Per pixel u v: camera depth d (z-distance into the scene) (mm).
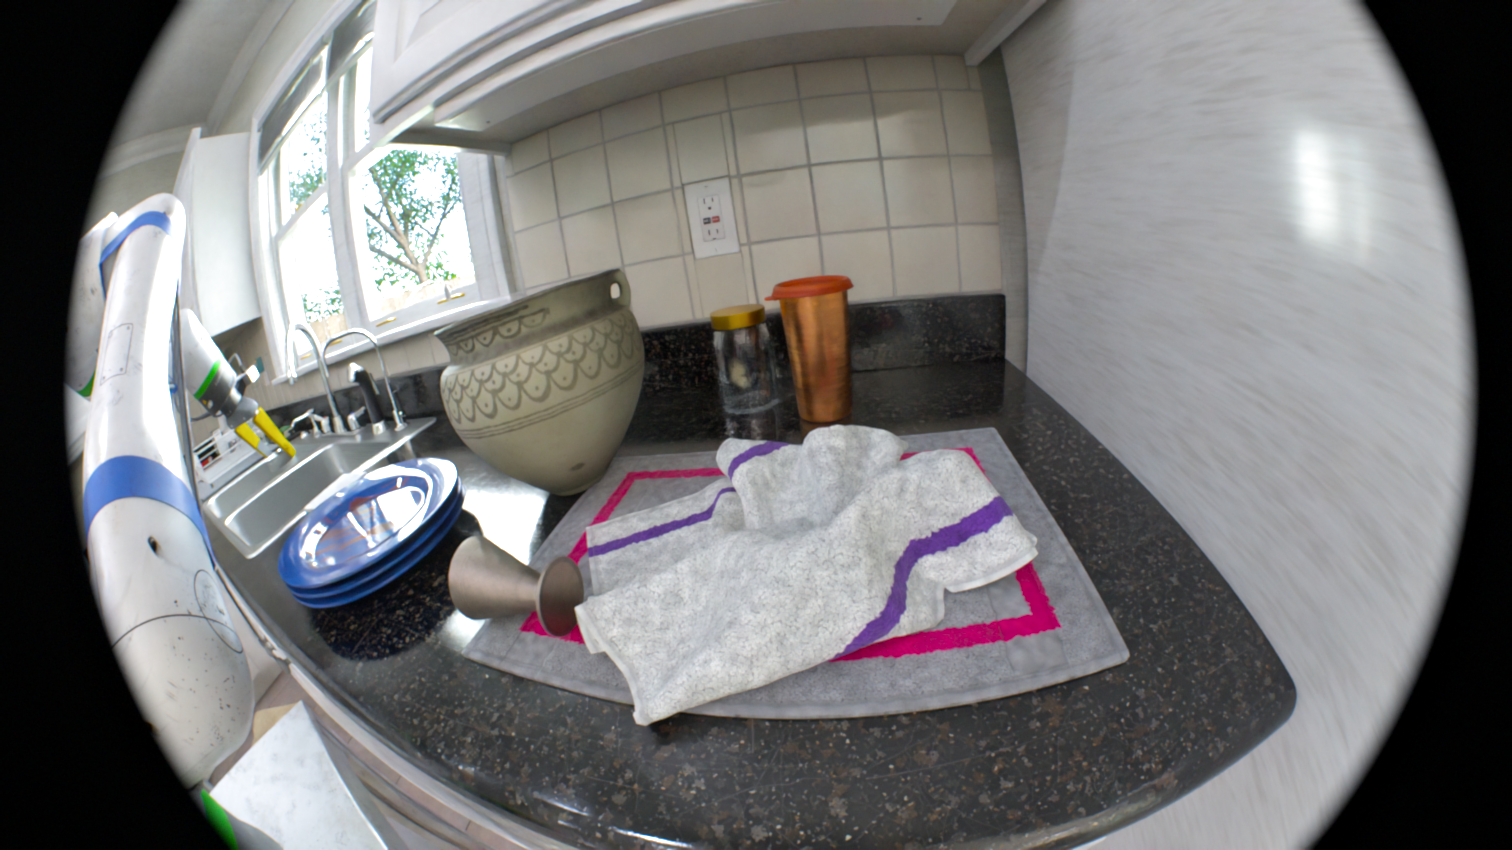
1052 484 328
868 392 587
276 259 814
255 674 579
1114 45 213
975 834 106
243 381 402
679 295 673
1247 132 118
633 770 160
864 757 159
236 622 599
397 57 277
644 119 579
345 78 606
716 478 426
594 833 124
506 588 236
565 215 644
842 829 124
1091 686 156
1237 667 111
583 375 341
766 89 548
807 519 333
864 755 160
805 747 170
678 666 210
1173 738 102
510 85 328
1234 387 182
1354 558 57
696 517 361
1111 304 337
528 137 599
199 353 265
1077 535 265
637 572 301
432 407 801
